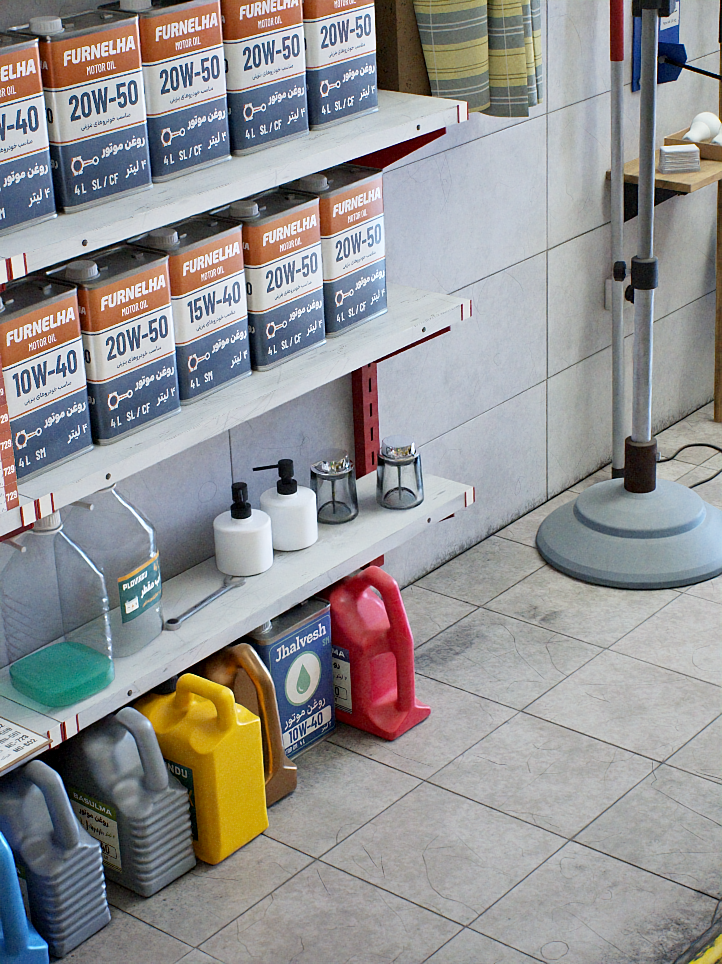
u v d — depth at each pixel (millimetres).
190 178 2985
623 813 3208
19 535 2904
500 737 3440
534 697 3560
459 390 3968
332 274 3317
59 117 2775
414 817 3223
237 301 3143
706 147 4242
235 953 2914
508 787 3293
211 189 2925
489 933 2933
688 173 4155
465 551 4133
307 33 3159
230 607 3263
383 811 3245
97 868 2935
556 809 3227
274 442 3547
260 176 3003
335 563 3398
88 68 2788
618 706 3519
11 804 2898
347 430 3708
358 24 3238
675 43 4198
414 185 3692
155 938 2955
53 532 2920
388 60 3474
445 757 3386
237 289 3136
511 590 3950
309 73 3185
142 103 2881
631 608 3859
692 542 3971
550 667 3658
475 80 3497
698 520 4012
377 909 2998
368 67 3285
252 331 3203
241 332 3168
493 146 3862
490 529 4182
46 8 2895
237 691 3215
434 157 3720
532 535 4179
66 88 2767
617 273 3874
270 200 3245
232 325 3146
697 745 3389
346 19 3211
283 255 3194
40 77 2732
